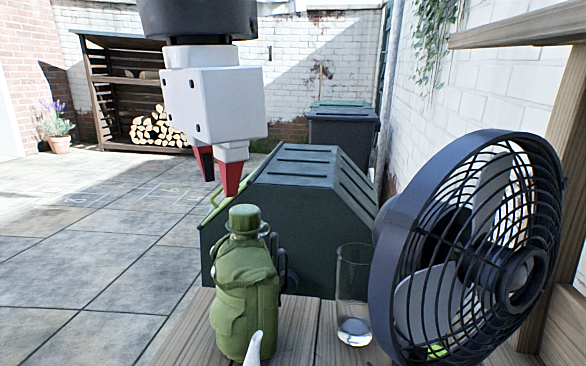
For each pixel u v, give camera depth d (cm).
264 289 50.7
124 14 539.2
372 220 106.3
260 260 51.3
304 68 524.6
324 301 70.2
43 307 217.1
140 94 570.0
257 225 53.2
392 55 233.5
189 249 277.7
